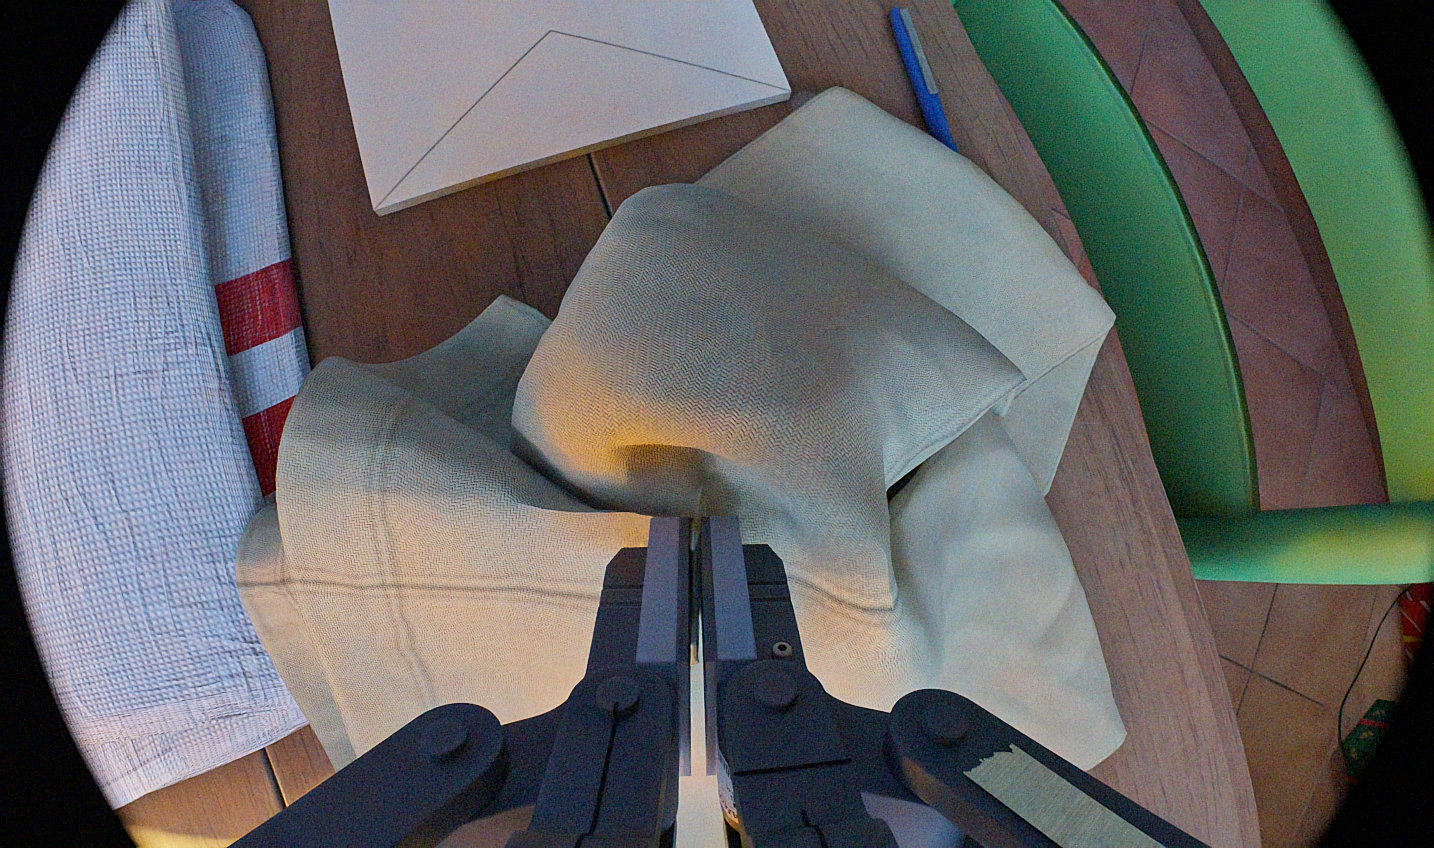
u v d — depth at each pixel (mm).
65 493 162
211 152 215
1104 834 54
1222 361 261
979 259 231
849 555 104
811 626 122
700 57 242
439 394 186
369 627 138
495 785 64
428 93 228
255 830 53
